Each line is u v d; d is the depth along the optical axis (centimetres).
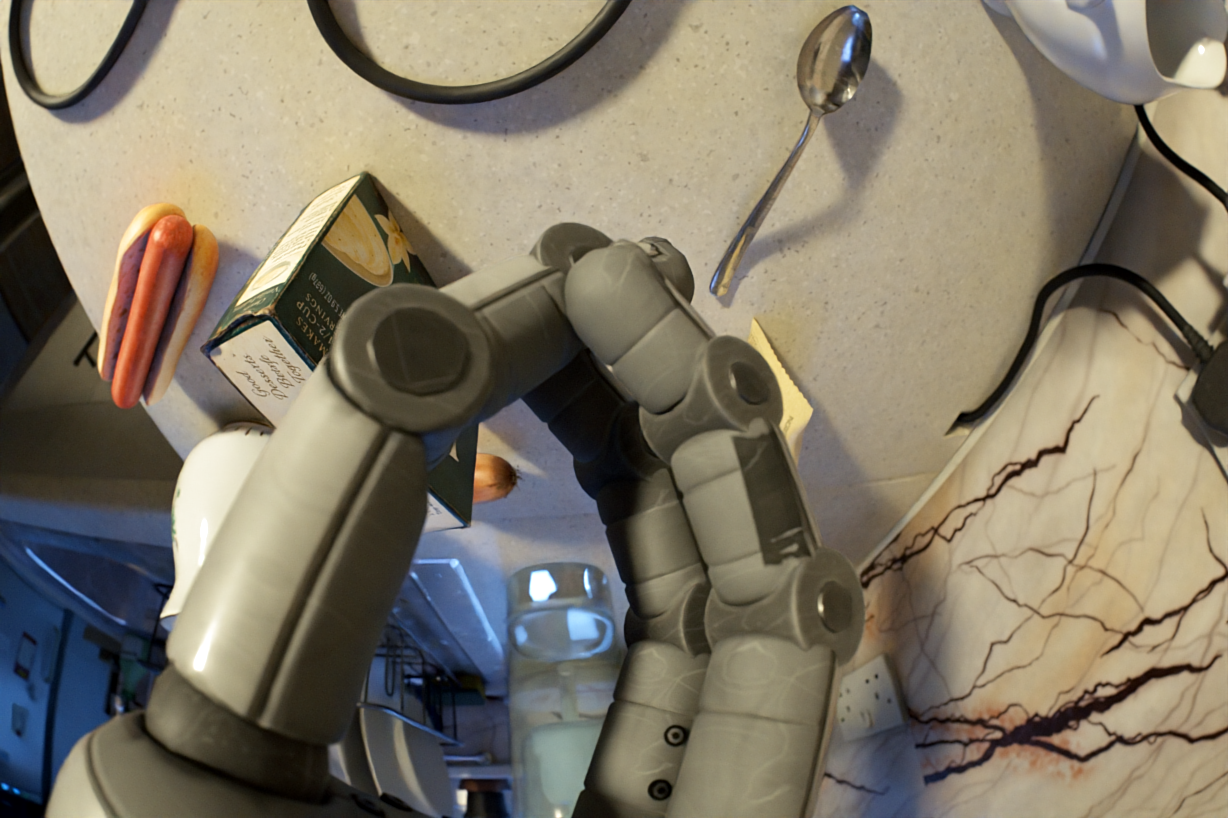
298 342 11.2
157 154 13.1
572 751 34.4
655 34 14.2
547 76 14.5
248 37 11.4
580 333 7.3
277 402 12.6
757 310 23.8
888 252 21.9
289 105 13.7
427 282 19.6
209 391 22.6
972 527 35.7
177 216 13.1
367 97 14.3
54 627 105.7
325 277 12.7
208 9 10.0
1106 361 22.0
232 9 10.3
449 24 13.0
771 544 6.2
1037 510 28.4
